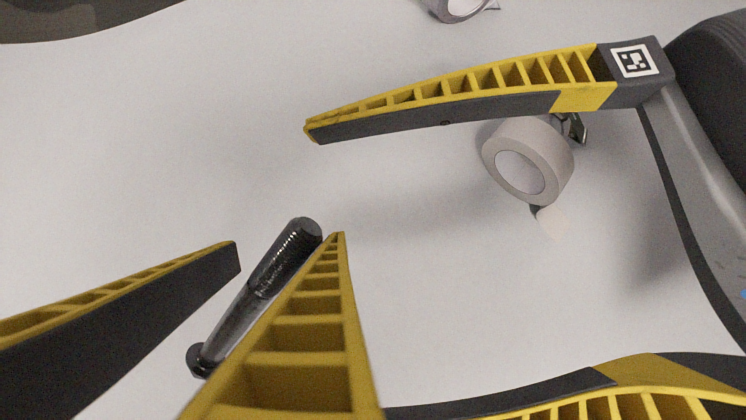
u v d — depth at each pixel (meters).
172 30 0.321
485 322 0.260
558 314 0.261
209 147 0.287
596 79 0.082
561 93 0.079
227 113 0.294
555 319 0.260
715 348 0.253
